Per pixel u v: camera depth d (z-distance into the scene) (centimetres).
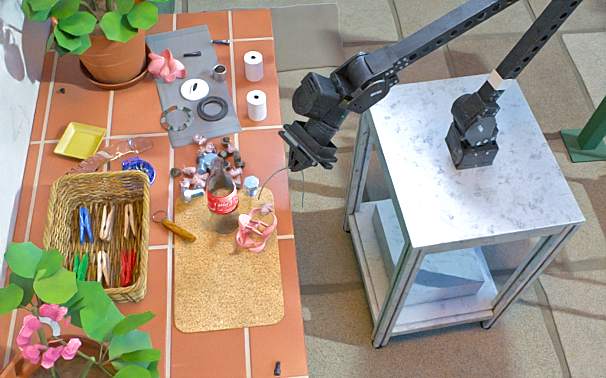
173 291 112.0
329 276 205.7
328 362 189.9
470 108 128.3
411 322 182.1
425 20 275.5
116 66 131.3
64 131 131.3
